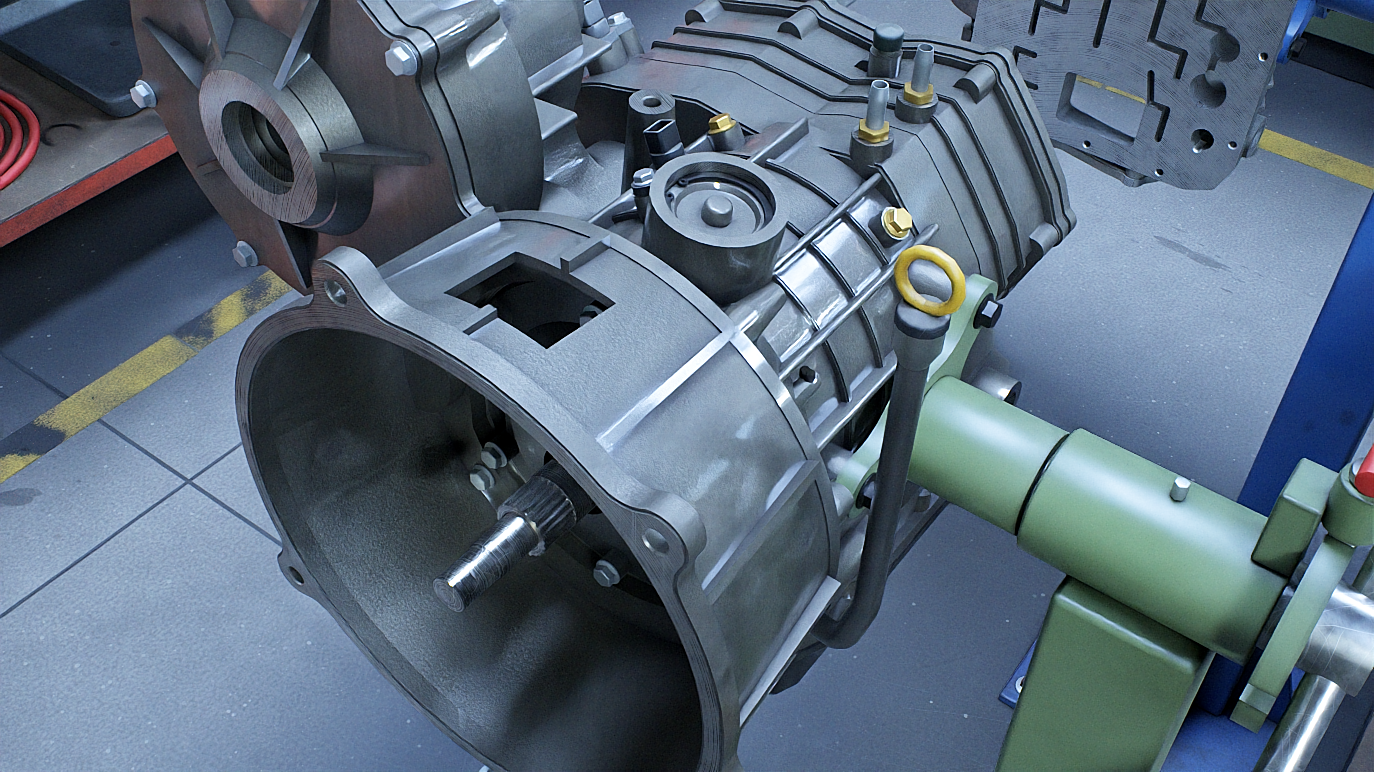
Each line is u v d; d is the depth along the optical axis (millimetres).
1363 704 1763
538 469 778
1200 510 713
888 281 797
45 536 1879
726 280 706
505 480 859
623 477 588
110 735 1669
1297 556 676
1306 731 698
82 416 2038
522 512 723
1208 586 700
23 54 2239
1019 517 755
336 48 720
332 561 823
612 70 918
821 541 695
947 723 1721
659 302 660
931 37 905
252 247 885
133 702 1702
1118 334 2249
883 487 680
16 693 1705
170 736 1670
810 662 895
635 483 587
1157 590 714
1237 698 1739
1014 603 1856
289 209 791
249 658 1752
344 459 819
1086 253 2396
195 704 1703
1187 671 727
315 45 730
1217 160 1250
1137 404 2135
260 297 2238
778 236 705
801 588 686
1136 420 2111
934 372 773
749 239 695
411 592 846
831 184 804
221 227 2362
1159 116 1260
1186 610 709
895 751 1691
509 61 741
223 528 1899
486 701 829
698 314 665
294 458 793
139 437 2013
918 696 1747
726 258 695
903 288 609
